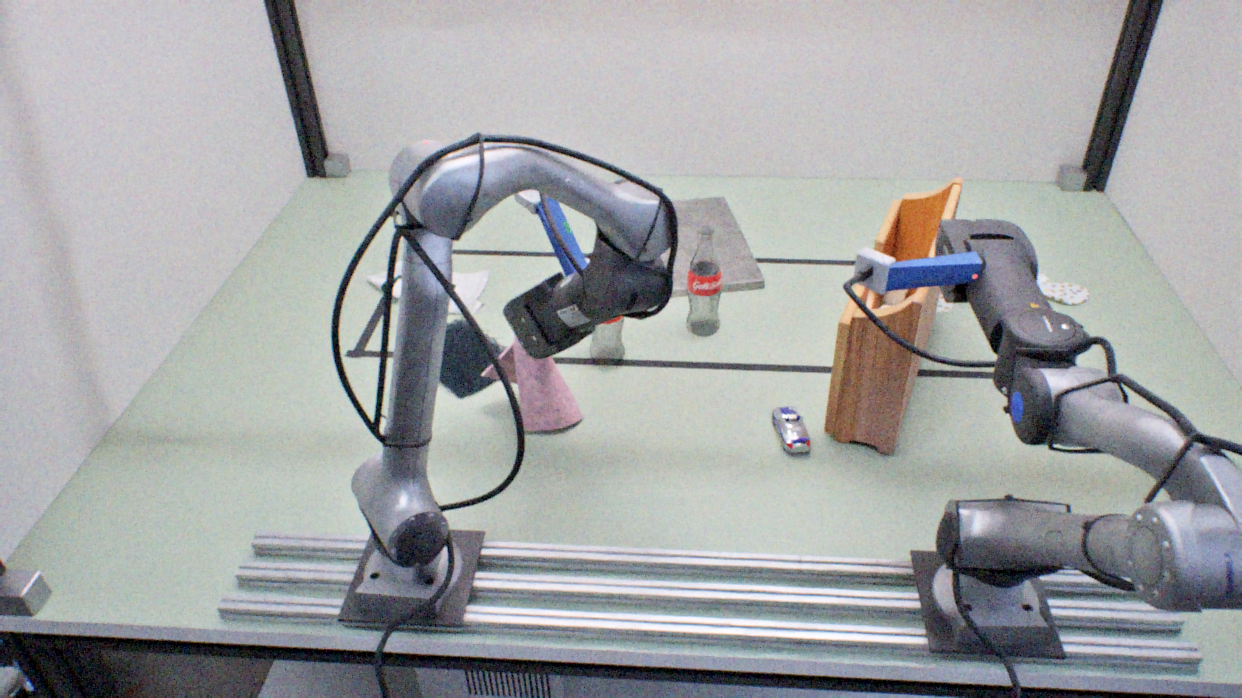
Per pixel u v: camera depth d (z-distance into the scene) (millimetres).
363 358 1411
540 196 1033
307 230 1728
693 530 1124
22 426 1124
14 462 1113
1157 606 587
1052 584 1033
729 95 1774
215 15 1532
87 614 1041
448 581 983
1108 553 675
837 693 1717
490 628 1007
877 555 1088
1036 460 1209
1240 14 1348
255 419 1302
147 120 1355
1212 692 959
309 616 1017
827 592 1022
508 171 818
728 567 1056
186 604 1050
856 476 1192
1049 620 980
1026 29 1662
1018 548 854
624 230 926
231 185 1600
